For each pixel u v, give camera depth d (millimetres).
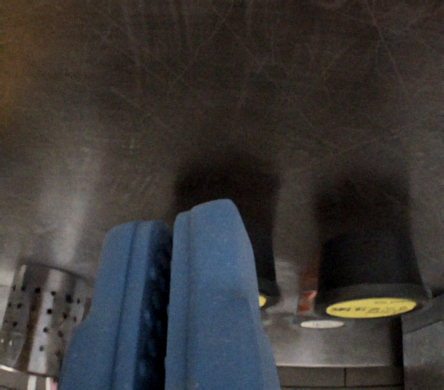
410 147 179
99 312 54
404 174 201
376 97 151
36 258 406
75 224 303
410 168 195
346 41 128
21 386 534
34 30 131
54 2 120
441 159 185
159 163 212
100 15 125
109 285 57
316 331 539
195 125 179
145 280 57
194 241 59
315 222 265
